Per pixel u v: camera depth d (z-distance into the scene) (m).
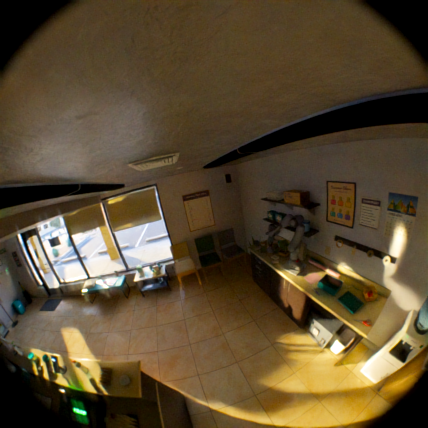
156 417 0.300
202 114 0.396
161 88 0.214
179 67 0.164
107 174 0.888
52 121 0.134
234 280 2.978
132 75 0.147
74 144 0.276
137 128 0.371
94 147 0.370
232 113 0.421
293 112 0.421
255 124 0.563
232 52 0.142
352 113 0.267
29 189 0.285
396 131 0.351
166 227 3.256
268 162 2.268
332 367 0.747
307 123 0.454
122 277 2.836
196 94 0.271
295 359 1.080
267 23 0.074
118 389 0.359
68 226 2.388
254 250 2.383
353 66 0.106
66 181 0.578
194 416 0.544
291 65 0.165
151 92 0.217
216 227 3.568
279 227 1.700
